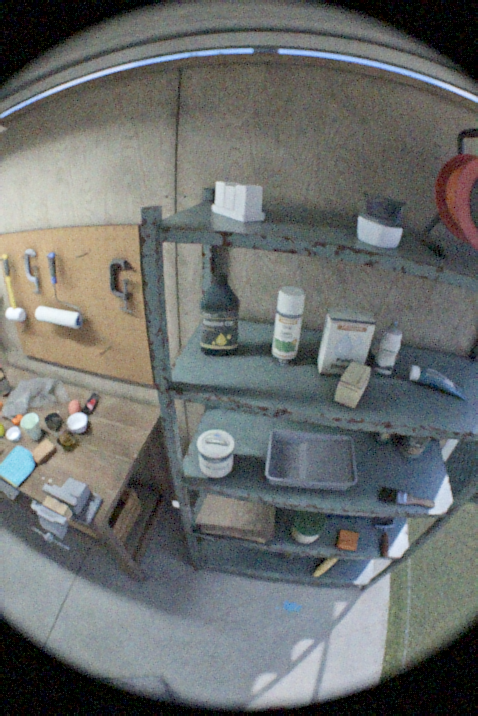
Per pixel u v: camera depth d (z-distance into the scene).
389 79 0.567
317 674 0.940
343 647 1.075
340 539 1.178
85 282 1.111
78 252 1.047
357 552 1.131
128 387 1.391
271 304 1.041
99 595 1.279
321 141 0.736
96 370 1.346
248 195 0.605
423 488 0.964
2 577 1.155
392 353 0.819
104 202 0.953
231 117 0.742
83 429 1.223
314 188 0.817
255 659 1.050
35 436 1.142
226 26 0.569
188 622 1.230
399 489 0.972
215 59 0.632
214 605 1.337
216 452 0.966
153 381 1.302
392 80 0.567
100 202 0.955
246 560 1.477
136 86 0.709
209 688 0.873
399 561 1.101
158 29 0.553
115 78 0.689
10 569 1.229
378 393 0.792
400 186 0.749
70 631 1.020
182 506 1.088
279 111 0.709
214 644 1.124
